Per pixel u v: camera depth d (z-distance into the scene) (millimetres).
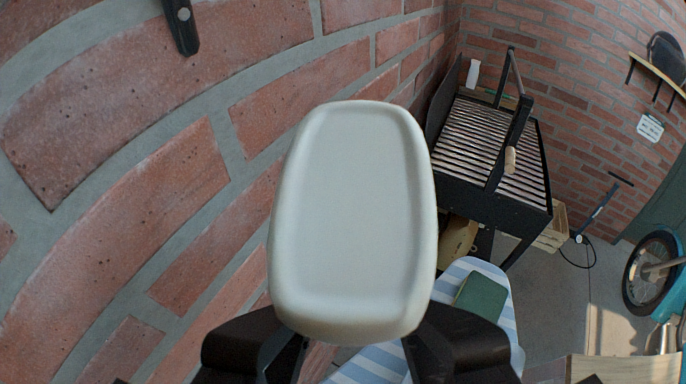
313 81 234
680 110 421
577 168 1112
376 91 376
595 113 866
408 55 463
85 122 81
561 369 249
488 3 876
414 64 518
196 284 187
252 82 172
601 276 1046
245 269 244
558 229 1231
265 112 196
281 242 54
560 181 1234
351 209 57
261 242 256
